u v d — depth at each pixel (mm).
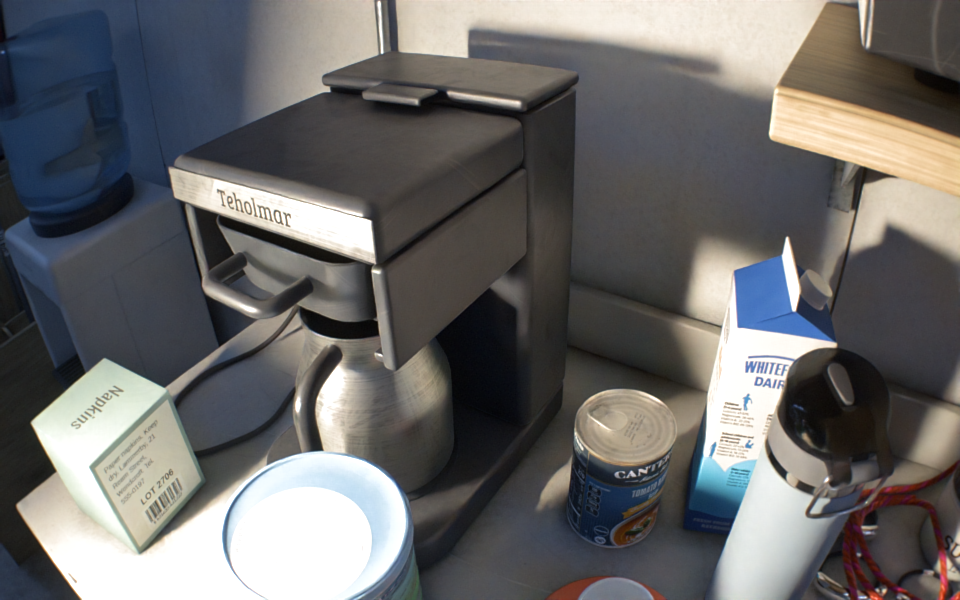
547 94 478
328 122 470
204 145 451
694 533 557
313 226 372
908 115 171
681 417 688
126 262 1084
